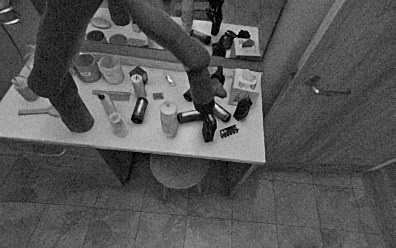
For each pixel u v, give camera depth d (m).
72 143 0.946
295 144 1.376
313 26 0.930
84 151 1.043
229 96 1.092
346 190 1.766
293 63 1.103
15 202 1.526
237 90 1.009
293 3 0.856
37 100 1.024
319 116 1.111
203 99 0.760
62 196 1.564
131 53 1.120
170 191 1.643
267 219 1.611
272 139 1.321
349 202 1.723
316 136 1.288
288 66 1.121
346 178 1.814
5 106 0.996
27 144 1.019
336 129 1.220
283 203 1.675
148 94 1.093
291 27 0.941
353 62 0.811
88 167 1.231
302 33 0.961
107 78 1.068
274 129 1.221
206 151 0.978
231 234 1.544
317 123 1.167
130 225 1.516
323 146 1.399
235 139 1.018
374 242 1.606
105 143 0.955
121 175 1.427
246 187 1.707
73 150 1.042
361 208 1.710
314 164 1.653
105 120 1.006
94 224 1.500
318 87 0.927
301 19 0.908
